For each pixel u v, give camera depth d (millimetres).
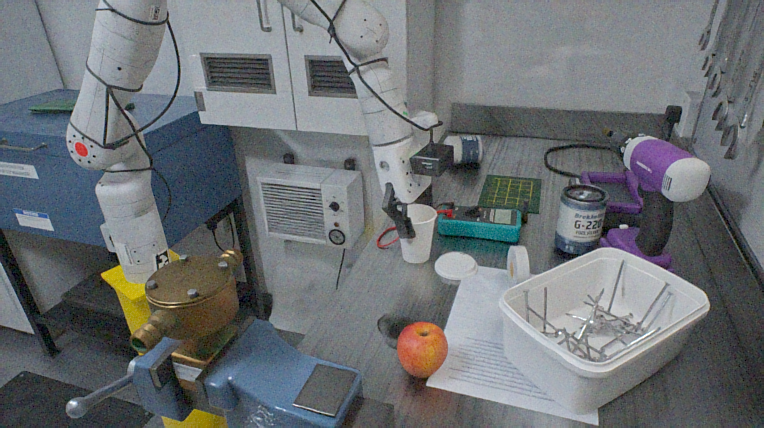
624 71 1328
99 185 898
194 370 522
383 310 789
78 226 1547
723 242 805
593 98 1384
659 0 1230
